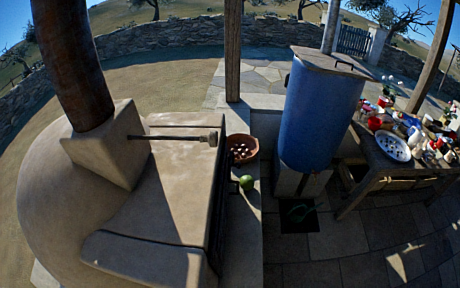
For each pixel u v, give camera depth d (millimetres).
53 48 157
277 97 1665
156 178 423
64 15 139
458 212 1308
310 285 1089
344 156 1883
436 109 3583
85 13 178
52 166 287
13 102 2351
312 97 922
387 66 5461
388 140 1041
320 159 1197
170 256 297
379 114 1123
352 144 1750
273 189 1625
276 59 4463
